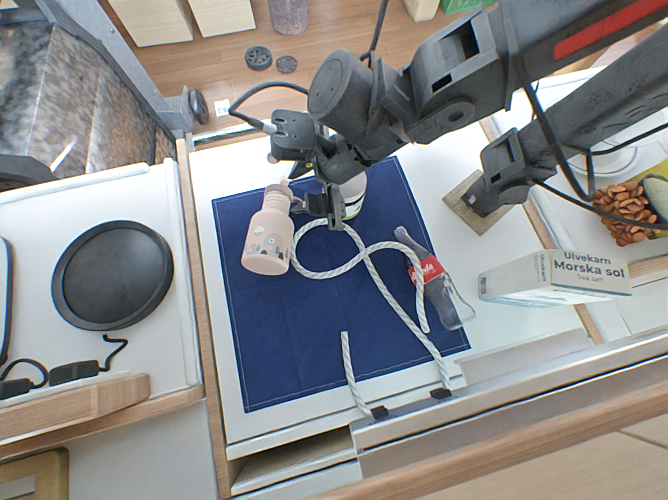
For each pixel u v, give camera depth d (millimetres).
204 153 523
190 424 384
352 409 397
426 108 236
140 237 454
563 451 196
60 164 730
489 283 416
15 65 741
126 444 376
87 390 306
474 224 468
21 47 761
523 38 190
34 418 297
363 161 319
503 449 208
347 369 402
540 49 193
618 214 455
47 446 375
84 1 942
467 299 444
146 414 357
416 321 433
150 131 1173
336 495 201
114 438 378
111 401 325
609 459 176
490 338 427
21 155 642
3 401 309
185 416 387
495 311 439
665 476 152
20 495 355
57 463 356
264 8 1942
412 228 479
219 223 479
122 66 1144
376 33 231
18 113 693
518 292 351
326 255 463
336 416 393
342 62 230
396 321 432
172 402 361
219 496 364
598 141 296
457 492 185
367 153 299
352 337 425
